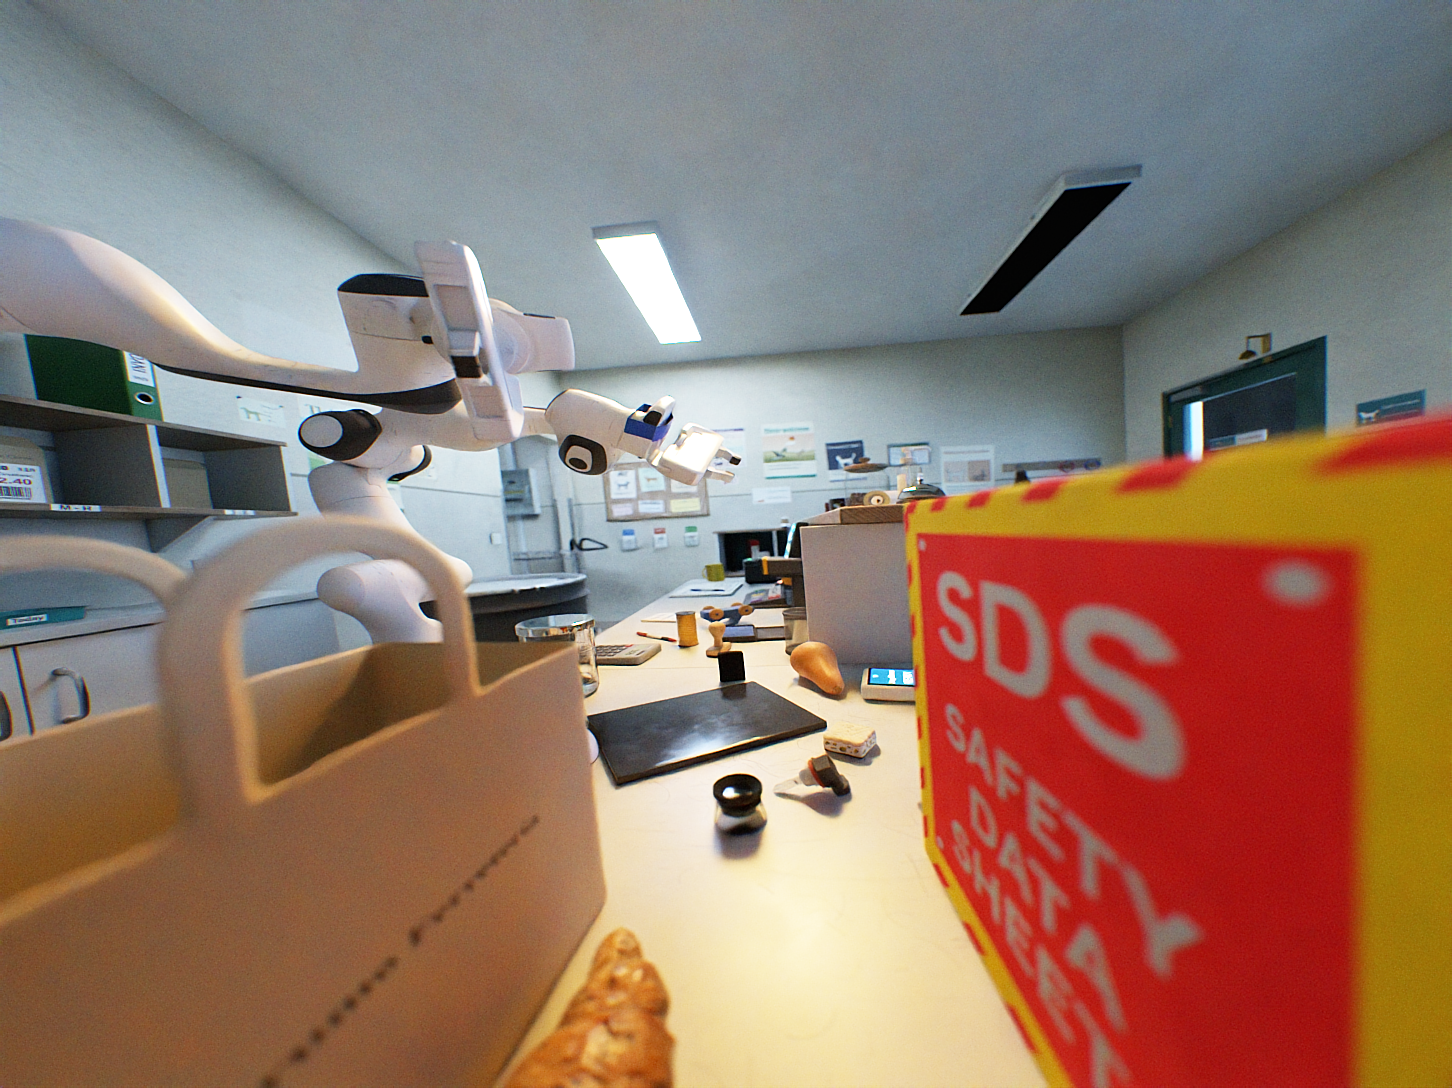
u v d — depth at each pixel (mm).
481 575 2763
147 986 104
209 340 455
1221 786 101
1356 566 75
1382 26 1419
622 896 297
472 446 834
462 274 364
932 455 3798
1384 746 73
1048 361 3663
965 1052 200
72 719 918
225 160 1600
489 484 2916
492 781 209
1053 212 2139
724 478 776
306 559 142
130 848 199
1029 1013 194
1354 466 74
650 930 270
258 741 245
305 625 1392
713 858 327
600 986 207
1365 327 2147
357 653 299
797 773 433
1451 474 64
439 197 1919
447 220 2058
